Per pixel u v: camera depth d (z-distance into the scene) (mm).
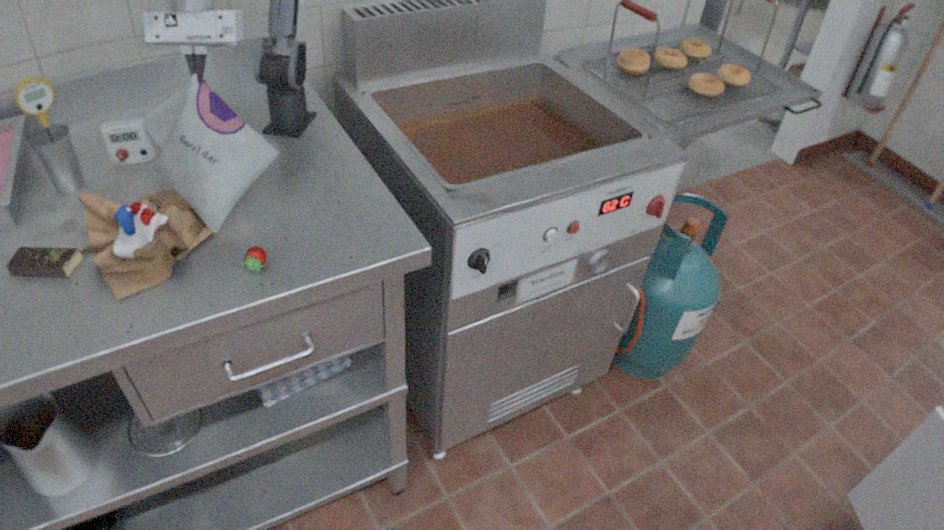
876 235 2567
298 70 1068
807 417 1802
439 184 1054
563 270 1235
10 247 866
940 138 2742
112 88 1147
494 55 1433
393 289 1007
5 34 986
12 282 812
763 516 1549
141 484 1008
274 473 1380
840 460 1687
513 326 1278
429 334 1268
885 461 1439
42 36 1027
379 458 1431
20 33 1001
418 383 1462
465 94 1433
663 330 1691
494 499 1557
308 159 1087
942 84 2642
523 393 1512
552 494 1576
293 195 1004
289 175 1047
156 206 883
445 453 1636
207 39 771
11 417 937
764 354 1990
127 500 999
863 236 2551
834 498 1592
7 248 864
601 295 1389
